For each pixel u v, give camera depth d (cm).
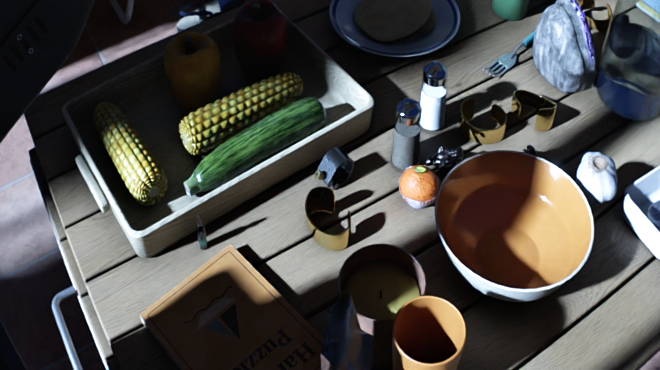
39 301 176.2
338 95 104.5
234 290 83.4
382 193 94.0
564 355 77.8
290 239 89.6
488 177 89.7
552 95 105.6
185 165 97.0
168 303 82.3
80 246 89.4
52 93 108.8
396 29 112.2
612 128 101.0
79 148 97.5
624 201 88.2
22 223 193.0
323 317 82.3
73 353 82.7
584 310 81.5
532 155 88.2
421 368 67.4
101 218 92.3
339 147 99.0
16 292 177.9
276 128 94.8
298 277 85.9
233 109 97.2
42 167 98.8
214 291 83.3
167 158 97.9
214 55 98.9
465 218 88.2
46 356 165.8
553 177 87.2
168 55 98.6
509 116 102.7
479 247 87.2
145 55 113.8
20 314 173.5
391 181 95.3
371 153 98.6
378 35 112.0
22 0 45.8
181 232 88.6
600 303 82.9
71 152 100.3
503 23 117.2
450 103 104.7
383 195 94.1
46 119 105.0
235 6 252.9
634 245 87.2
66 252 91.5
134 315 82.8
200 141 95.5
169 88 107.2
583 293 83.0
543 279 82.7
